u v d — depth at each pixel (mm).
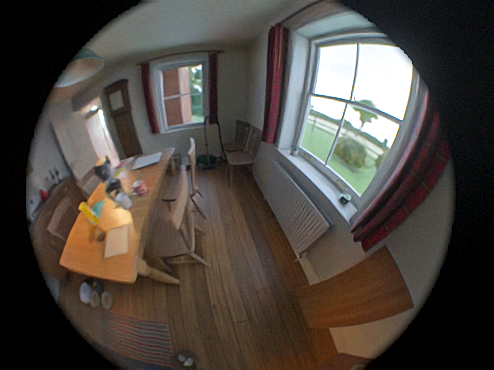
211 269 1027
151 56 812
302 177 980
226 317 687
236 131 2222
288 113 983
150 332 416
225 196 1800
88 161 1255
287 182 1080
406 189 163
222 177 2156
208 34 669
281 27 376
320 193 799
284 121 1042
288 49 571
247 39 840
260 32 636
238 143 2275
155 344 334
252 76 1389
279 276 987
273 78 780
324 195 728
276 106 971
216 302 788
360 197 591
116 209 578
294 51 535
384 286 213
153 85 1210
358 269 403
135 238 464
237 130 2213
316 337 447
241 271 1031
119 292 598
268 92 912
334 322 380
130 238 457
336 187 791
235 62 1333
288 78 754
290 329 571
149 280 820
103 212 536
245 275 1002
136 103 1294
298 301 766
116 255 365
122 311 458
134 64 778
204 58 1163
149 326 460
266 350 434
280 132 1142
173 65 1121
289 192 1073
